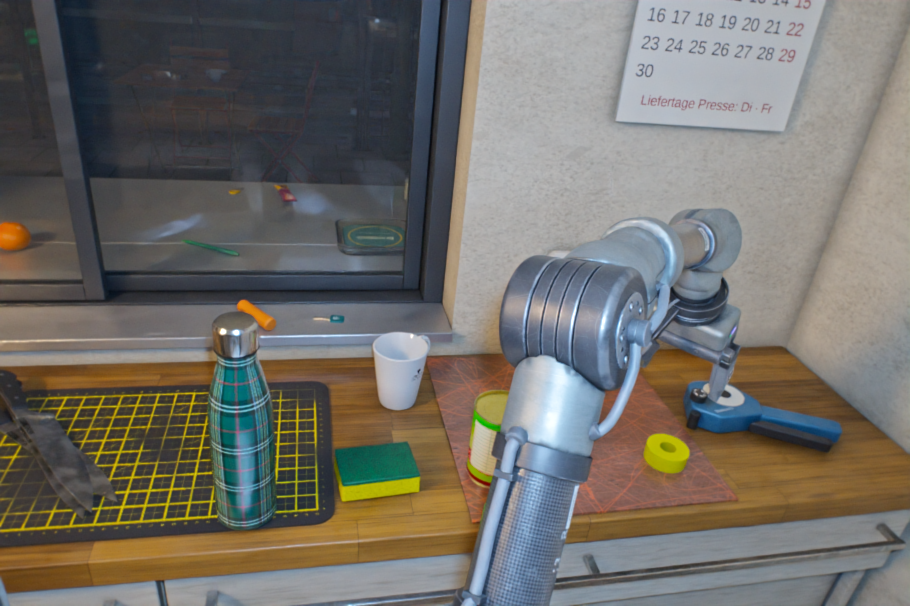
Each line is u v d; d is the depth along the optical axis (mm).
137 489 805
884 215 1088
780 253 1203
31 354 1015
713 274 665
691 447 982
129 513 771
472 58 981
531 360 380
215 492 753
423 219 1175
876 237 1104
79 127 976
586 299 361
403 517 811
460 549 813
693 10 945
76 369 1014
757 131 1074
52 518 753
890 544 957
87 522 753
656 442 949
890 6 1013
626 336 375
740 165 1098
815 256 1223
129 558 719
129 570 725
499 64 942
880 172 1094
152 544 738
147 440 884
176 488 813
